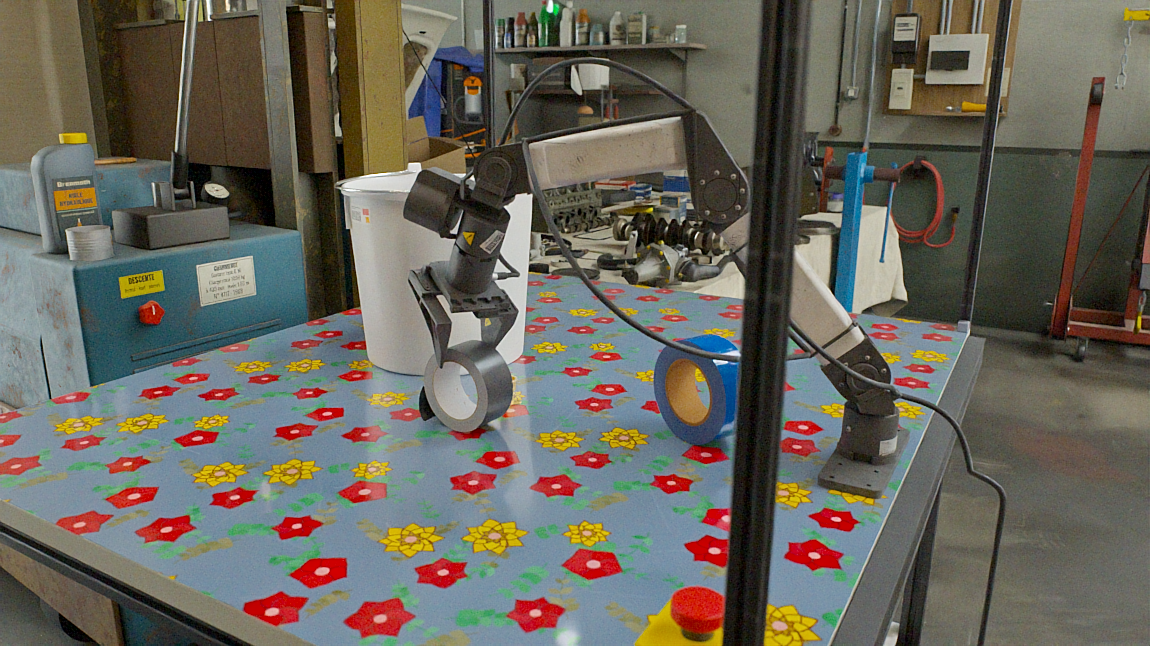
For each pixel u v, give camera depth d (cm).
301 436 107.2
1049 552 247.9
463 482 94.6
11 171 181.1
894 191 498.1
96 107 232.2
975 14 451.9
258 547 80.9
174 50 214.1
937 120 477.5
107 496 91.0
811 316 94.7
